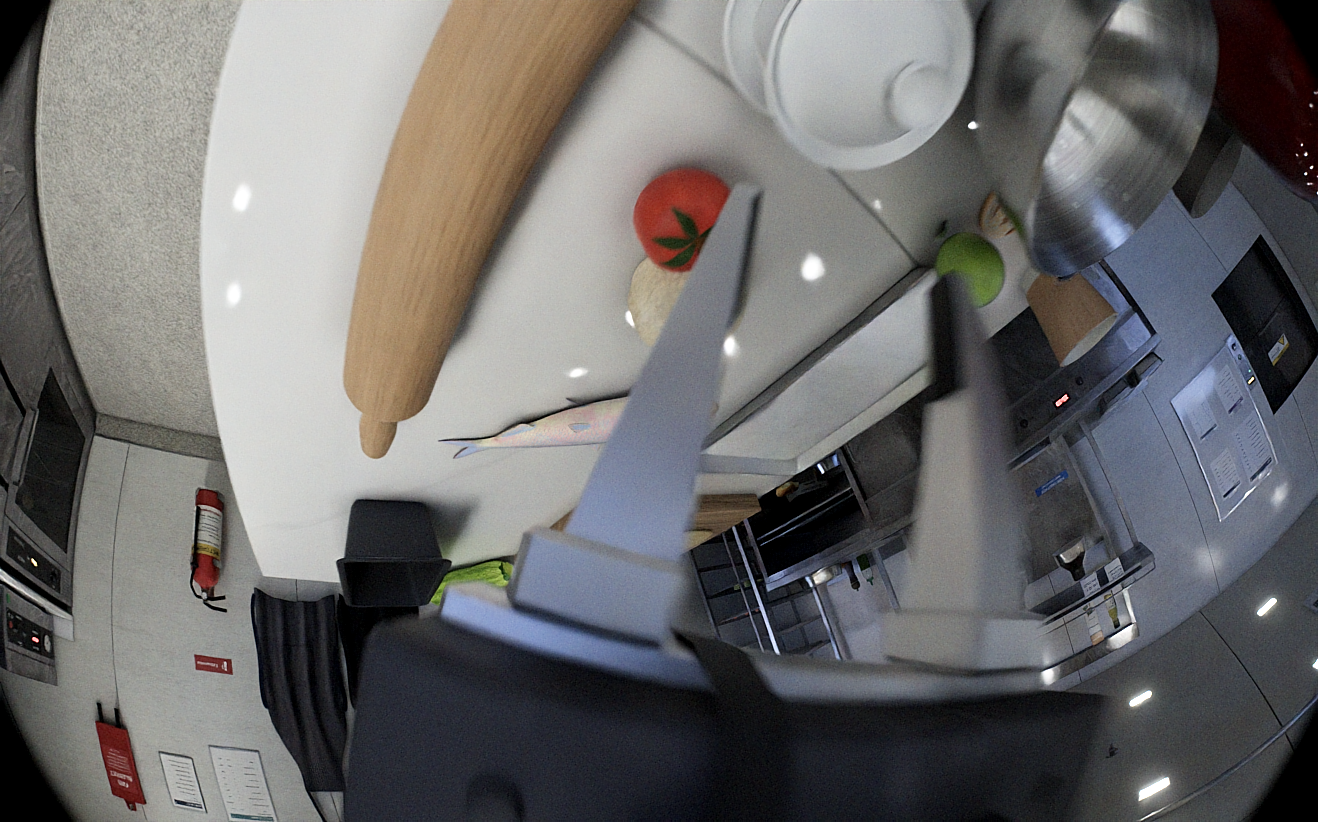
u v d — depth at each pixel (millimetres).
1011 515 74
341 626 1355
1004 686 61
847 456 2120
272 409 277
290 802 788
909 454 1883
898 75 118
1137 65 138
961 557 73
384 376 213
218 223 153
